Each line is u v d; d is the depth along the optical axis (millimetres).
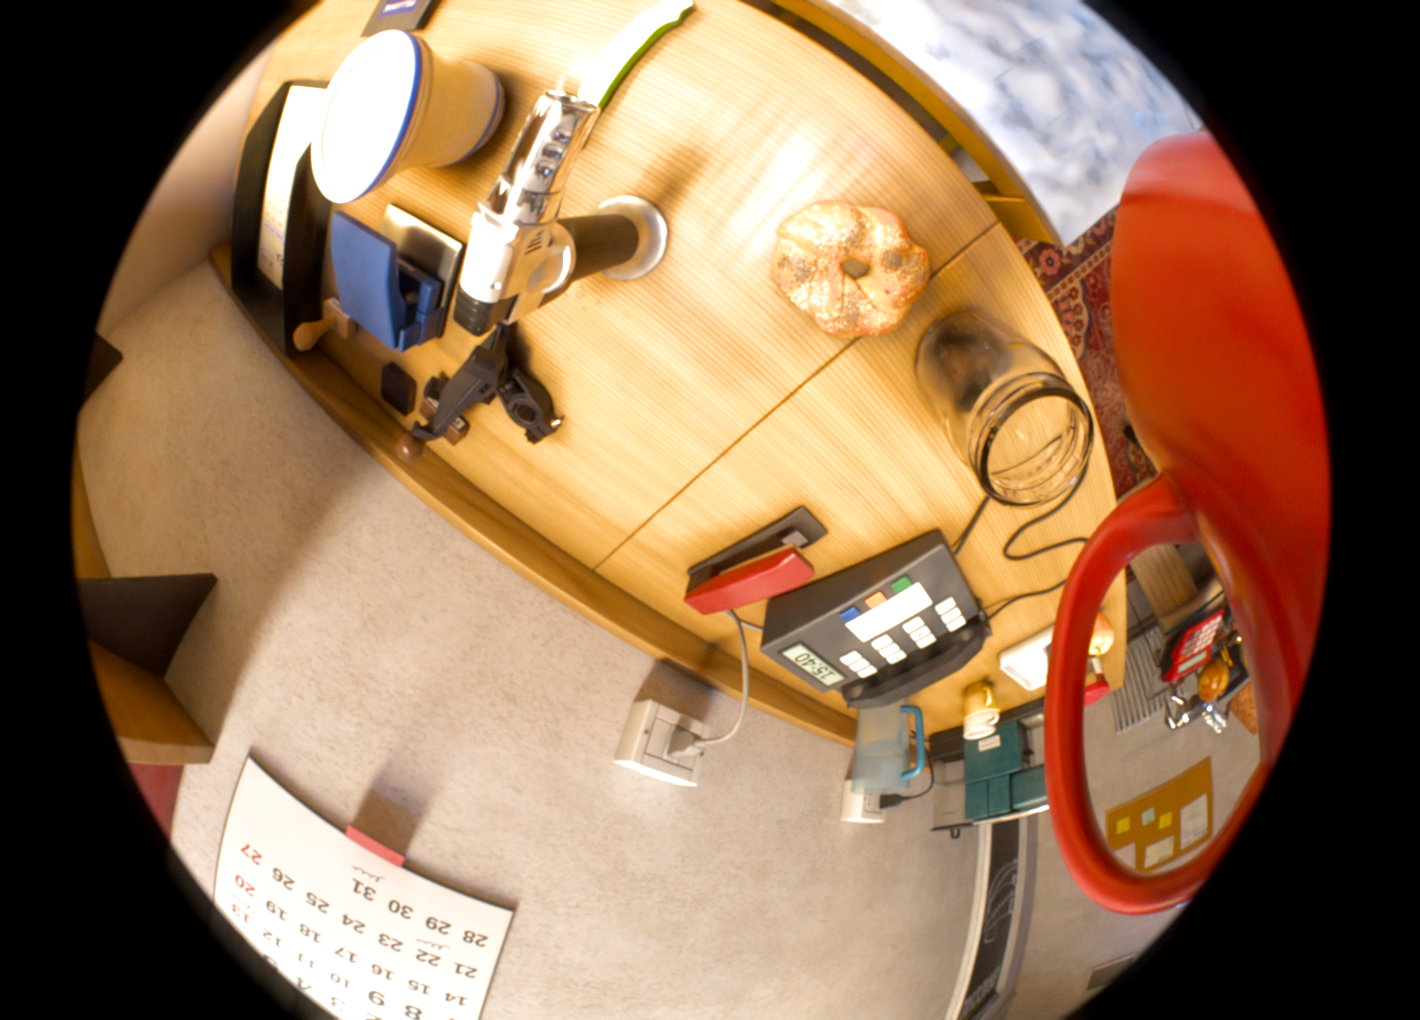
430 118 99
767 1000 224
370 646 278
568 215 209
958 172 137
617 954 221
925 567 309
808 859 435
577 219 148
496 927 179
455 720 301
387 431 366
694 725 425
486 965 137
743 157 168
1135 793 745
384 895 134
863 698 397
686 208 197
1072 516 261
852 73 113
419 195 197
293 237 171
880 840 535
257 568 212
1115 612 318
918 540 318
